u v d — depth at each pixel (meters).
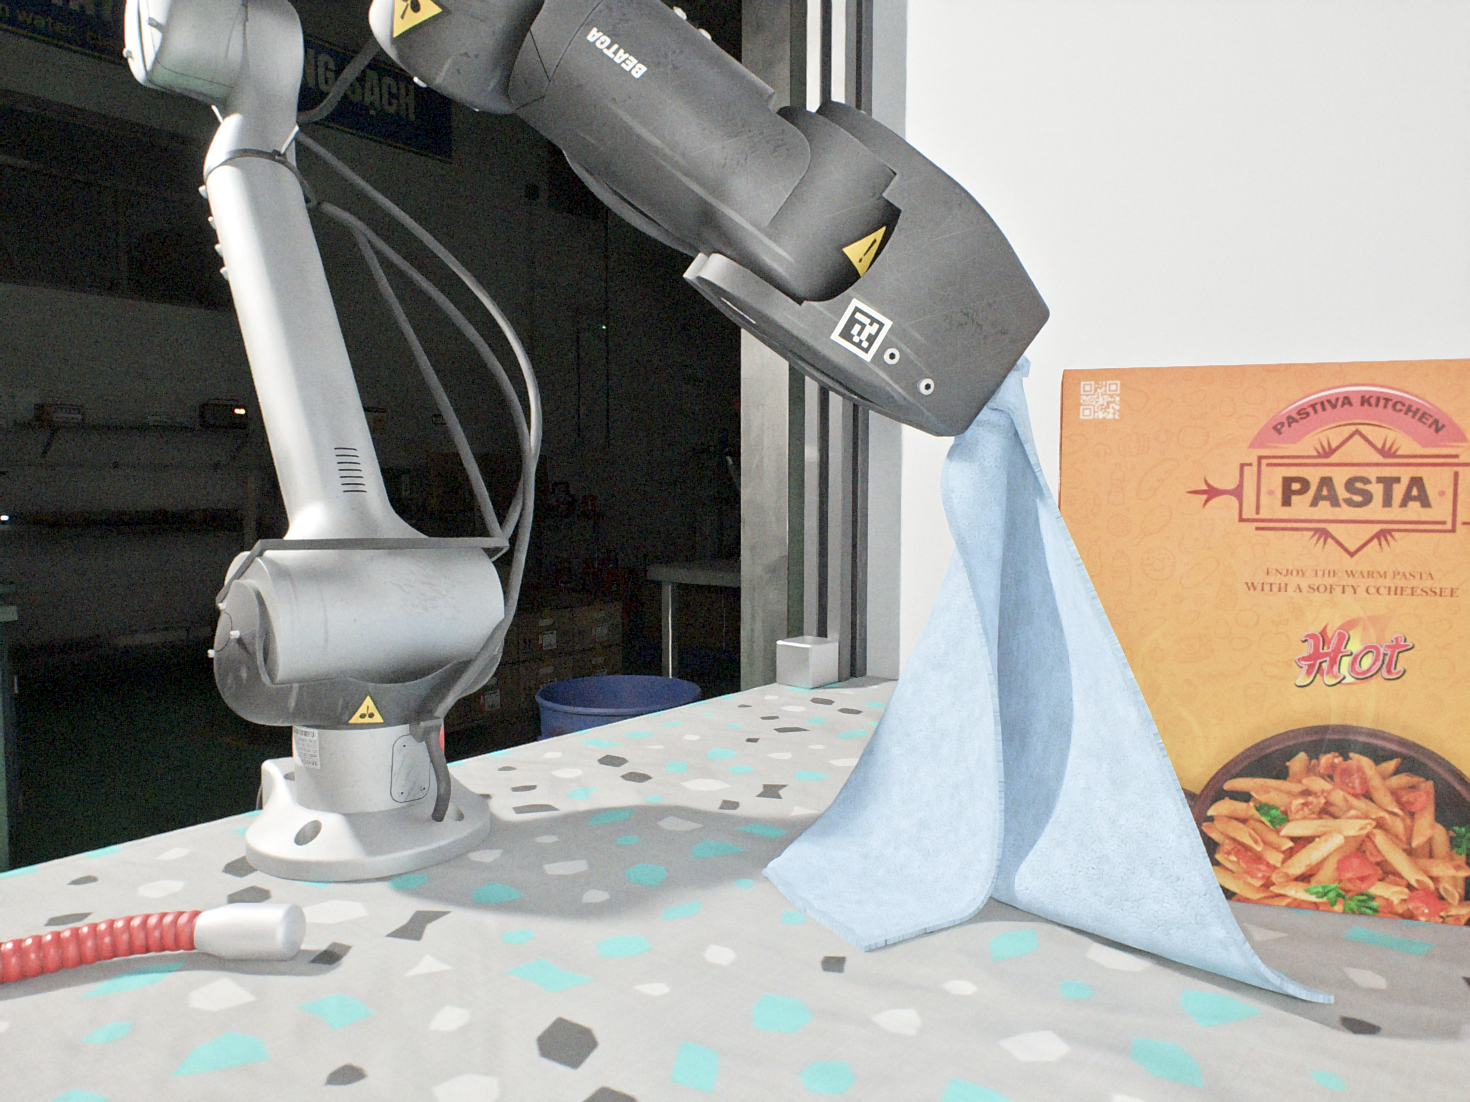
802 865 0.420
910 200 0.367
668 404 9.316
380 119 6.876
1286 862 0.395
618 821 0.494
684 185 0.364
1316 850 0.392
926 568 0.823
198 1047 0.297
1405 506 0.376
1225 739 0.398
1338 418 0.381
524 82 0.362
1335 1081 0.281
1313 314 0.636
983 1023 0.311
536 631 4.148
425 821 0.444
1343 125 0.621
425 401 7.253
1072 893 0.362
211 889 0.411
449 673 0.462
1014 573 0.432
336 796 0.437
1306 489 0.385
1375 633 0.381
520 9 0.357
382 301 6.949
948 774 0.424
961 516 0.397
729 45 9.805
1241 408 0.390
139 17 0.527
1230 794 0.399
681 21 0.366
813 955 0.355
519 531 0.508
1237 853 0.400
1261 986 0.321
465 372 7.517
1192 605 0.399
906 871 0.415
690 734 0.664
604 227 8.583
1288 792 0.393
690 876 0.426
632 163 0.367
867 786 0.464
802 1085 0.279
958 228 0.369
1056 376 0.745
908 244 0.368
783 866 0.417
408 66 0.367
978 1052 0.295
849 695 0.786
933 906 0.390
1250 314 0.659
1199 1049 0.297
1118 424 0.402
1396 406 0.375
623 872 0.430
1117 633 0.407
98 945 0.341
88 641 5.372
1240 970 0.318
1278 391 0.386
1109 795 0.356
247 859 0.441
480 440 7.650
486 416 7.686
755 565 1.934
